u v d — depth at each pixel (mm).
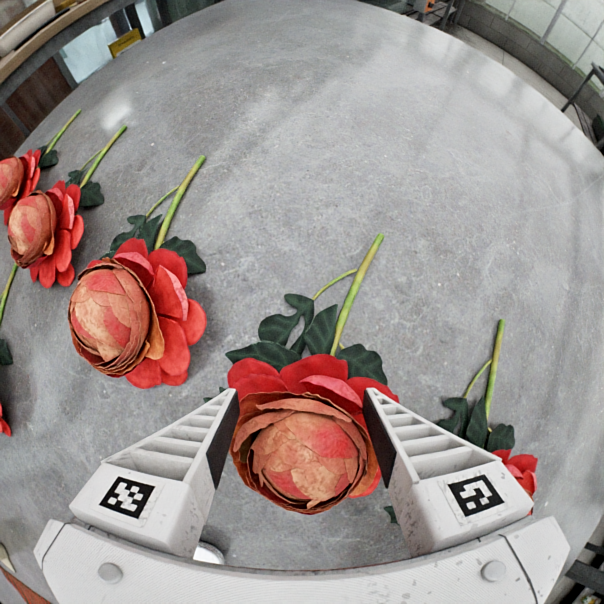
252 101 238
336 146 222
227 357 171
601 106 1271
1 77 144
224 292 189
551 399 170
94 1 186
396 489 75
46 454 149
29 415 156
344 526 150
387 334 184
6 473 134
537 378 176
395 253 198
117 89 257
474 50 319
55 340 175
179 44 286
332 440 109
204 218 202
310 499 114
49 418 158
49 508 133
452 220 207
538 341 183
